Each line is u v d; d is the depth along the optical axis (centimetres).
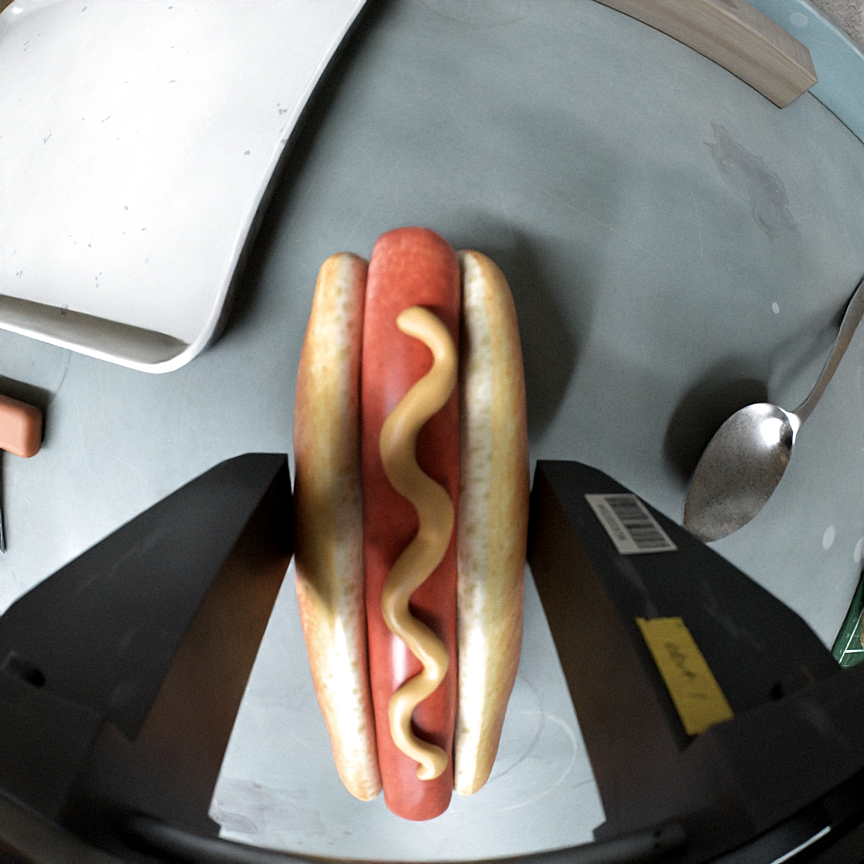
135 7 10.5
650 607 5.2
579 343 12.5
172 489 12.1
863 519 13.6
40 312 11.1
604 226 12.4
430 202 12.1
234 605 6.0
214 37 11.0
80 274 11.3
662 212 12.5
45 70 10.4
